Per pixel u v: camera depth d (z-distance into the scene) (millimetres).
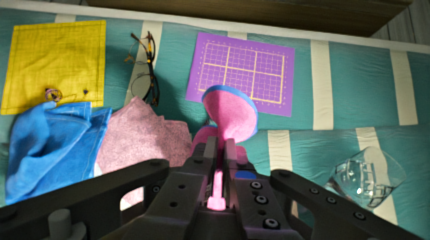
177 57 372
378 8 618
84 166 259
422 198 333
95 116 331
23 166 236
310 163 337
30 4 390
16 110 332
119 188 73
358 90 377
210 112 153
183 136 322
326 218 69
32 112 293
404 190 335
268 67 374
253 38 391
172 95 355
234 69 369
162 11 710
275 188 87
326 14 660
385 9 619
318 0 611
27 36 365
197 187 67
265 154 336
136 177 79
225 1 646
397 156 348
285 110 356
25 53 357
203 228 58
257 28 405
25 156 237
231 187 79
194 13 708
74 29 374
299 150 341
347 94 374
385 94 378
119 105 345
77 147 278
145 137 297
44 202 62
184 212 55
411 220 324
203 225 59
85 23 378
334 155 342
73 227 63
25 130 287
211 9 683
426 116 373
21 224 53
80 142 285
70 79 350
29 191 266
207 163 95
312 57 389
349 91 376
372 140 353
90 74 354
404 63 398
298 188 80
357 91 376
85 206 65
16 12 377
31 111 296
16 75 347
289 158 337
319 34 412
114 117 324
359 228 61
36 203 61
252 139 341
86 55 363
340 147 346
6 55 355
